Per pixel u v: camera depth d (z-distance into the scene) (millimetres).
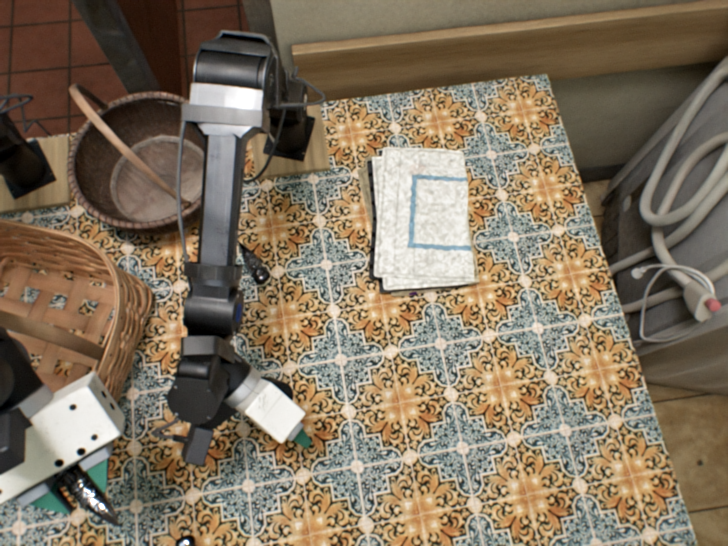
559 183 1055
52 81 1992
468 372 939
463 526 864
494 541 858
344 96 1239
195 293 651
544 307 978
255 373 710
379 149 1068
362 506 869
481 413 918
